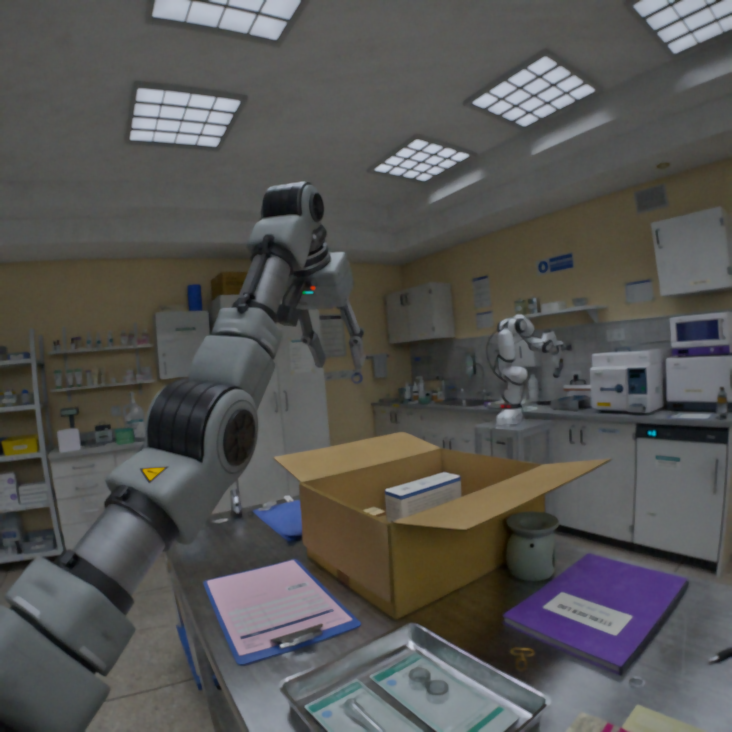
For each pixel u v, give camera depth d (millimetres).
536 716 391
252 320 439
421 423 4022
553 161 2612
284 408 3642
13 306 3053
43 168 2390
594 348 2976
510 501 637
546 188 2716
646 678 431
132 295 3546
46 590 242
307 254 525
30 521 3079
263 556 1013
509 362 2723
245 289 471
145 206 2916
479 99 2180
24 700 188
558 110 2218
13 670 190
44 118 1873
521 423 2681
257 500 3509
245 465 415
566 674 484
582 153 2422
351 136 2608
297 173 3119
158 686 1580
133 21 1369
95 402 3387
